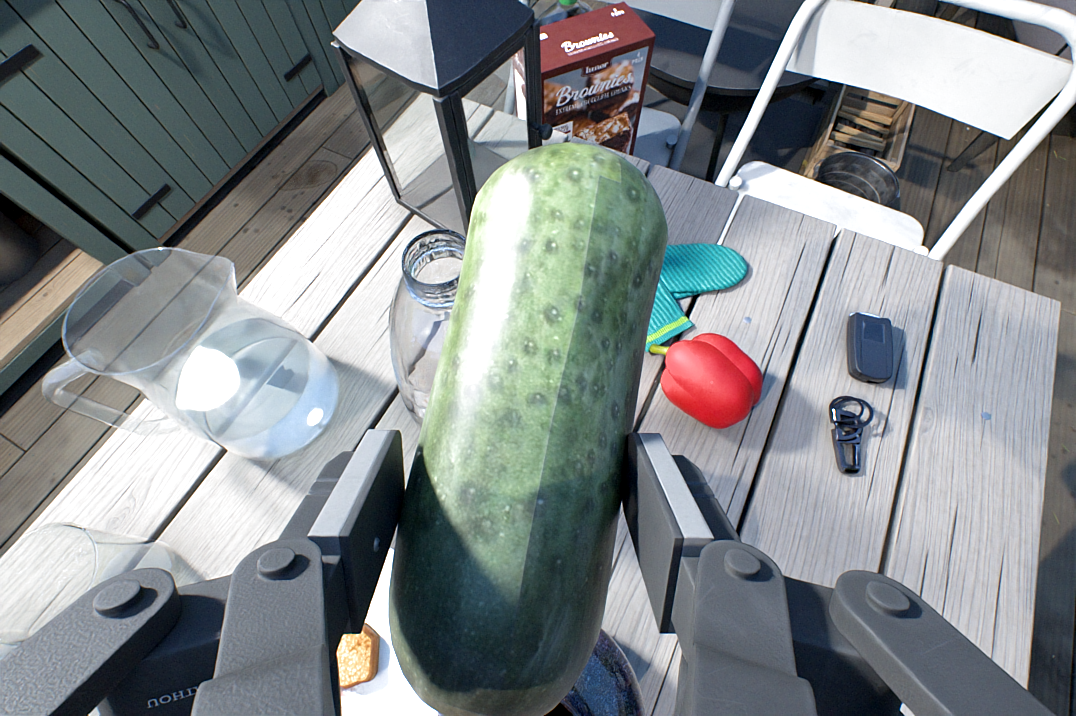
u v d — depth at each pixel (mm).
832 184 1412
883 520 429
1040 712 56
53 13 1053
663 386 457
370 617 404
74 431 1272
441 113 399
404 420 483
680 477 98
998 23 1864
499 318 110
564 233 111
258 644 61
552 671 95
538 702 95
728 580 72
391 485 108
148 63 1252
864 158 1324
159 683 66
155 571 71
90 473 470
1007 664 380
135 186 1338
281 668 53
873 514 431
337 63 1772
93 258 1365
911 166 1569
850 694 69
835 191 954
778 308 523
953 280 531
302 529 87
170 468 470
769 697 52
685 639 81
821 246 556
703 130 1662
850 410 472
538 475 100
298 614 65
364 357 514
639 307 121
